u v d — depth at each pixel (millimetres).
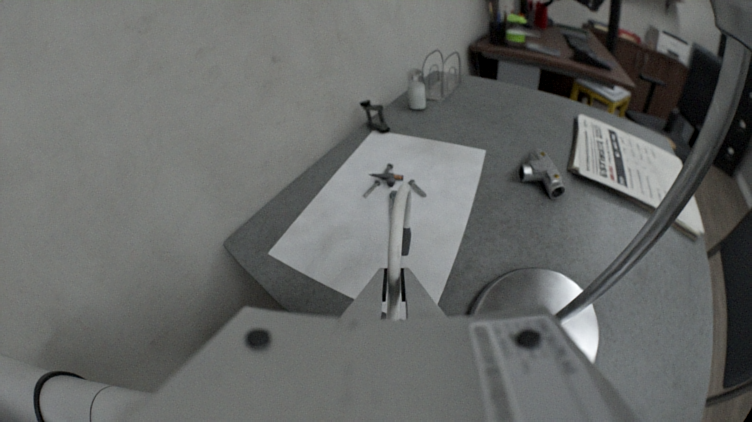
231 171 334
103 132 184
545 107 451
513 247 250
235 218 363
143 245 253
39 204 133
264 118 348
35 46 87
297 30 332
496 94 520
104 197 201
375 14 442
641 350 108
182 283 313
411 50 586
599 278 100
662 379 69
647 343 108
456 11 729
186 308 326
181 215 290
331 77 420
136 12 163
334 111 455
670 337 93
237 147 330
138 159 226
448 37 734
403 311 229
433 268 256
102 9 132
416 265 264
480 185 329
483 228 279
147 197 246
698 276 107
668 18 764
